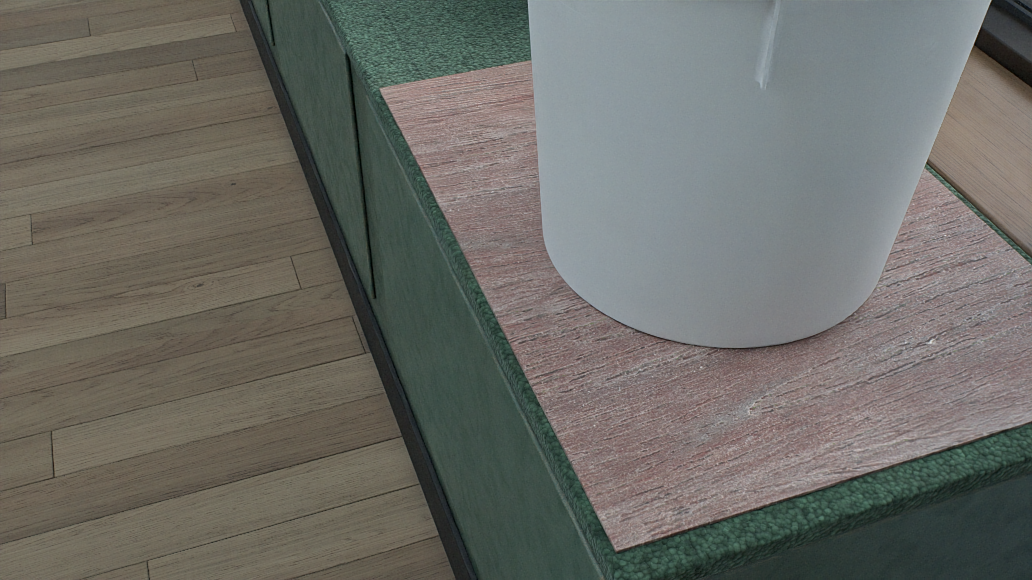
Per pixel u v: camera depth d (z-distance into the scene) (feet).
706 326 2.420
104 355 5.124
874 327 2.525
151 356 5.120
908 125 2.119
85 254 5.675
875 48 1.922
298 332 5.243
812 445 2.261
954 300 2.595
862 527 2.202
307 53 4.903
